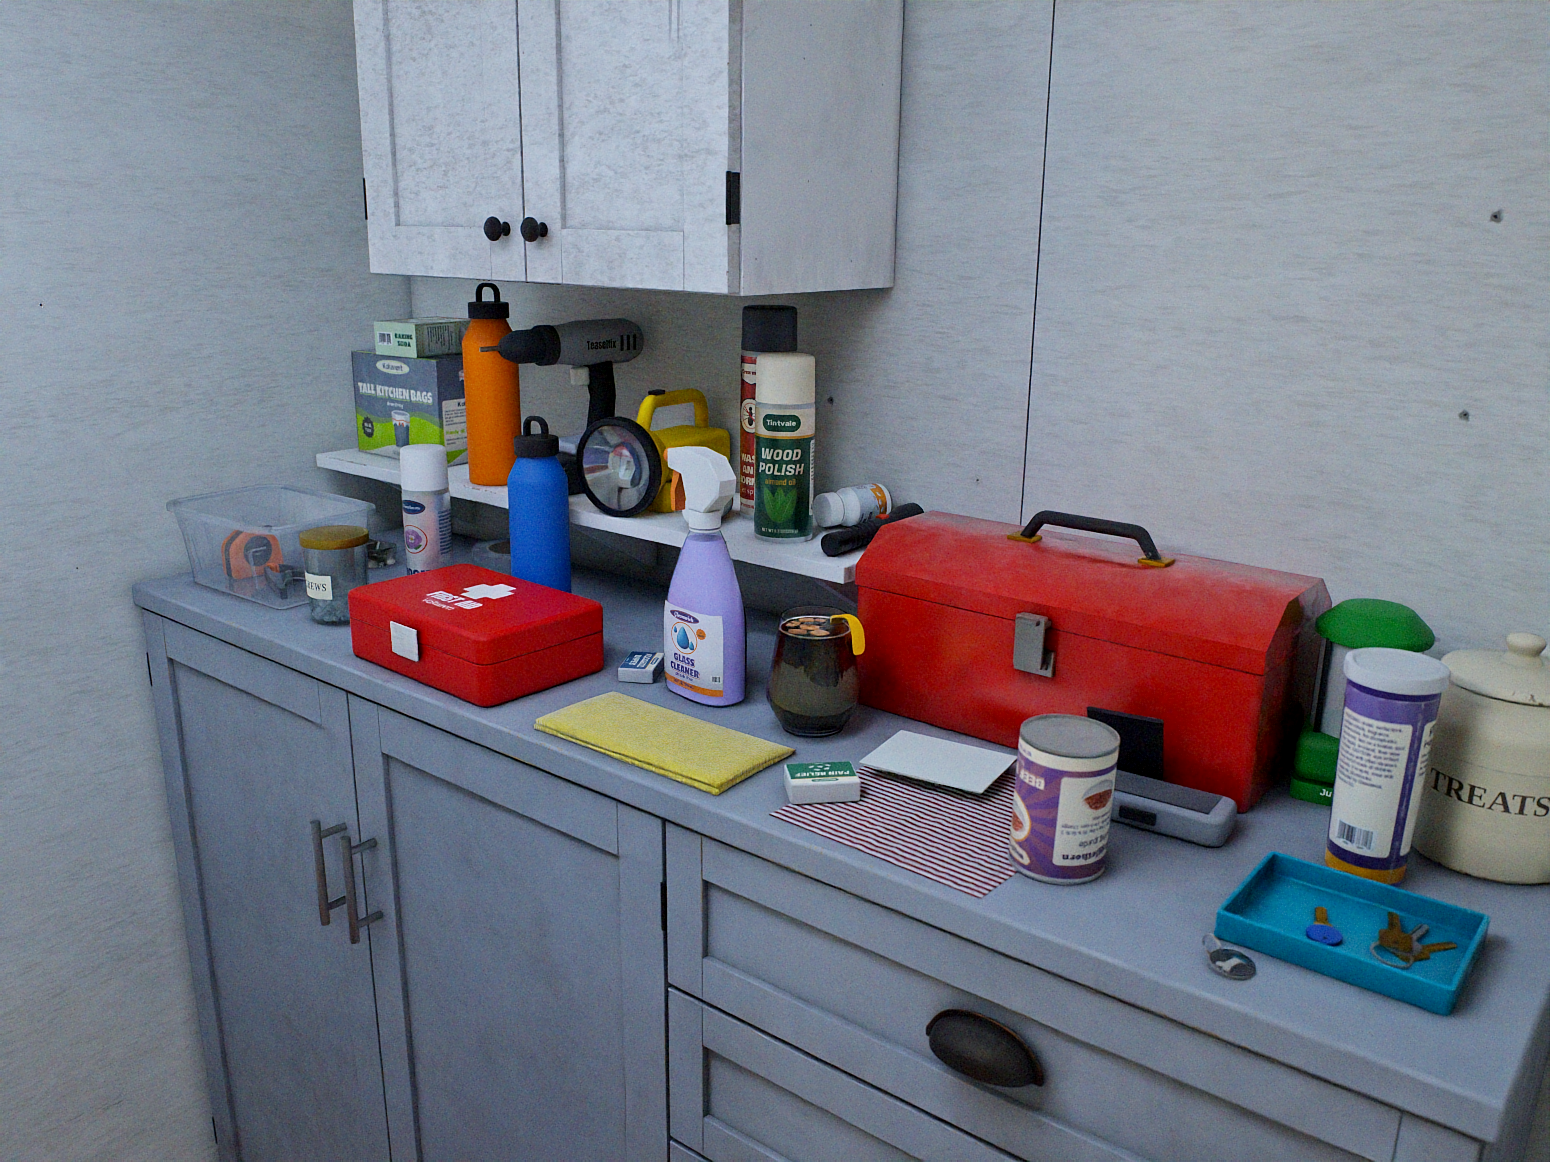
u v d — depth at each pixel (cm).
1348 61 112.6
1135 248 128.5
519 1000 139.2
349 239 193.1
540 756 125.1
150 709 182.3
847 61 132.7
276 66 178.9
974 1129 101.2
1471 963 86.5
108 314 167.5
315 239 188.7
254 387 185.7
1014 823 101.0
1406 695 93.4
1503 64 105.2
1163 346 128.9
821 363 156.0
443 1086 153.7
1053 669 119.3
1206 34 119.7
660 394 157.2
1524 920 94.4
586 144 133.9
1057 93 130.1
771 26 122.6
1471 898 97.5
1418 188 111.3
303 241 187.3
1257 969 88.0
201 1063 199.4
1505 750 96.8
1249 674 107.8
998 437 142.9
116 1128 189.8
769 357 138.0
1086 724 101.7
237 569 175.7
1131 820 108.4
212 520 184.5
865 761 117.1
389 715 141.8
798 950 110.4
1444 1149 77.6
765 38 122.3
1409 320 114.1
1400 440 116.7
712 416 168.9
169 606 169.2
